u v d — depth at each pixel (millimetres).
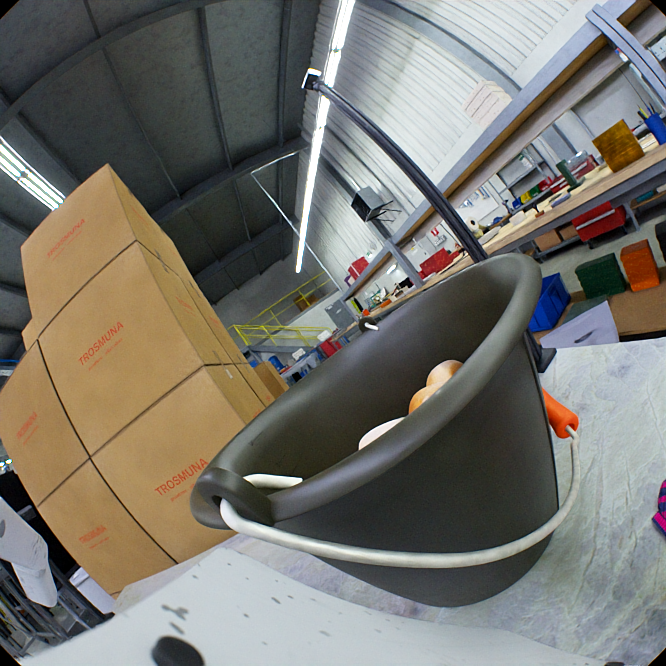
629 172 379
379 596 188
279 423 299
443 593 113
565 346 869
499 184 3249
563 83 436
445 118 3172
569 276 2065
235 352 1336
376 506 87
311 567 285
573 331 827
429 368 322
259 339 15305
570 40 221
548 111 594
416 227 1842
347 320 12647
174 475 640
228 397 720
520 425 101
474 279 219
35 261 594
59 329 608
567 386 279
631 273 789
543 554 124
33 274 589
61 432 564
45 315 595
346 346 371
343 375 355
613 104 974
